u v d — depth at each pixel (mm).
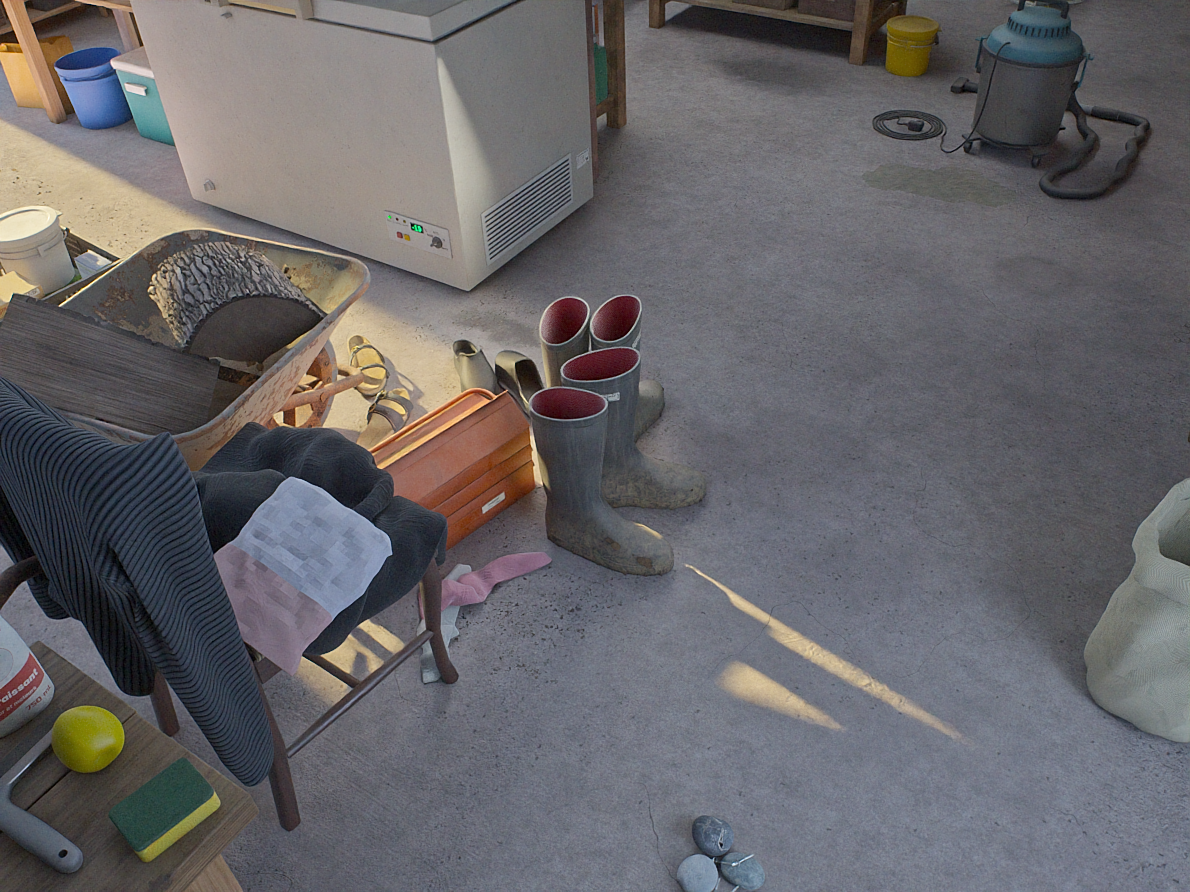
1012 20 3480
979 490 2418
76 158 4055
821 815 1812
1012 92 3527
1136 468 2453
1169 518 1864
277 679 2084
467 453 2257
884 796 1834
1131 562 2228
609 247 3337
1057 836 1761
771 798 1842
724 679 2042
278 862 1784
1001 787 1837
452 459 2236
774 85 4308
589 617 2176
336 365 2664
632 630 2145
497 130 2951
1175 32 4650
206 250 2206
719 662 2074
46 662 1232
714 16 4992
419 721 1996
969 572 2227
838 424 2620
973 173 3637
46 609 1765
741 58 4555
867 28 4344
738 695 2012
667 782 1875
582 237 3393
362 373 2684
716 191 3603
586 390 2103
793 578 2235
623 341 2289
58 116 4321
